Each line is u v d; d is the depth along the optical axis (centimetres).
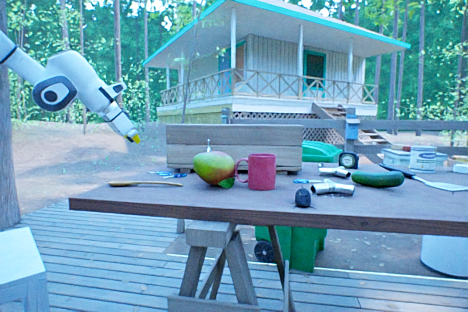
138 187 80.4
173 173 102.4
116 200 67.0
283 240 179.8
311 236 173.7
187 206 63.6
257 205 64.1
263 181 77.2
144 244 215.9
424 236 185.7
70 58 74.4
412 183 87.4
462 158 298.1
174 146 102.8
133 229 246.8
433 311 139.7
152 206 65.2
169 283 163.9
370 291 156.6
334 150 187.7
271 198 70.0
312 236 173.4
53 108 75.5
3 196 240.5
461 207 62.6
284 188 80.5
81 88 77.6
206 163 77.0
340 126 358.7
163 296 152.0
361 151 357.8
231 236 66.8
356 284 163.5
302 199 62.0
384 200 68.2
